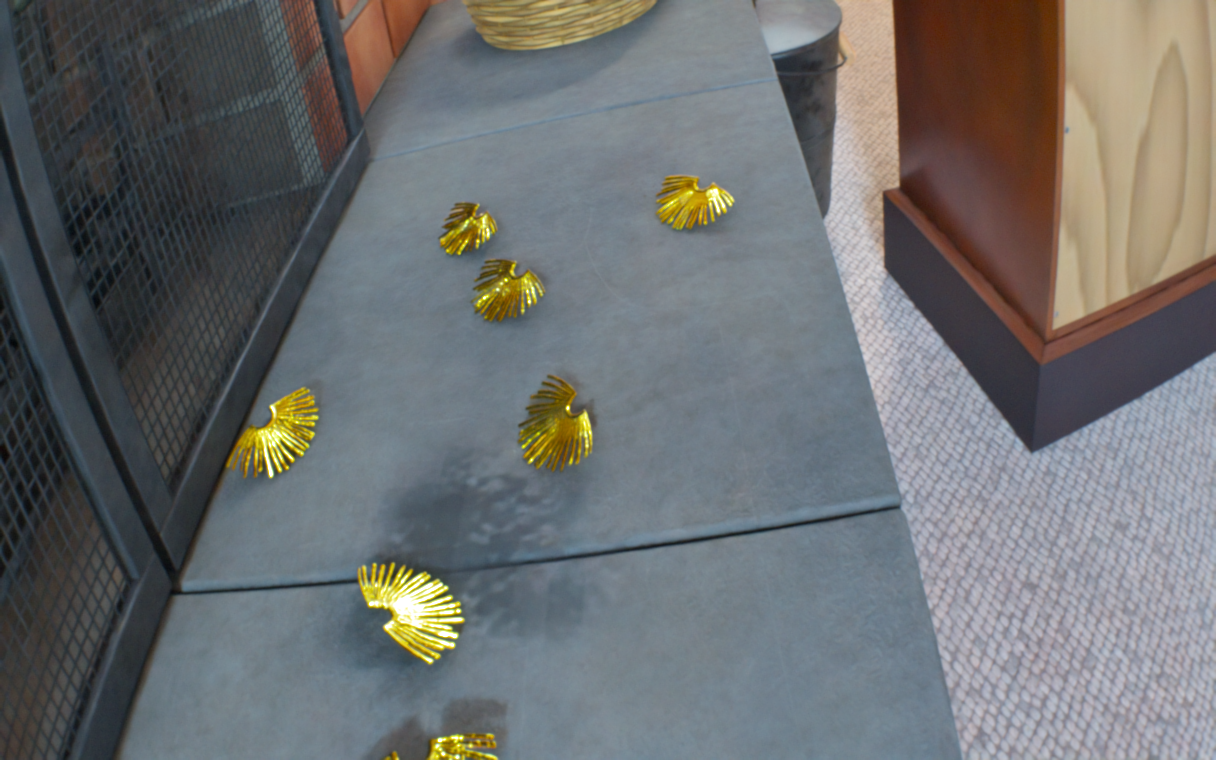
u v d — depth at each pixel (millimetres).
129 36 698
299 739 349
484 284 569
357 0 862
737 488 407
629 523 405
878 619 339
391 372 532
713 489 410
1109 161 806
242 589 426
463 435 475
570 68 845
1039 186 831
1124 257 866
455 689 356
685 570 379
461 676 360
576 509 419
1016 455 939
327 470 476
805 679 327
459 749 319
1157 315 894
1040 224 846
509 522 421
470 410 489
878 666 323
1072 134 781
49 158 508
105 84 583
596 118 743
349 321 585
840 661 329
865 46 1855
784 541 379
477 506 432
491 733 337
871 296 1206
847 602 348
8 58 308
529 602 382
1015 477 917
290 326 598
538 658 360
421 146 781
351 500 454
